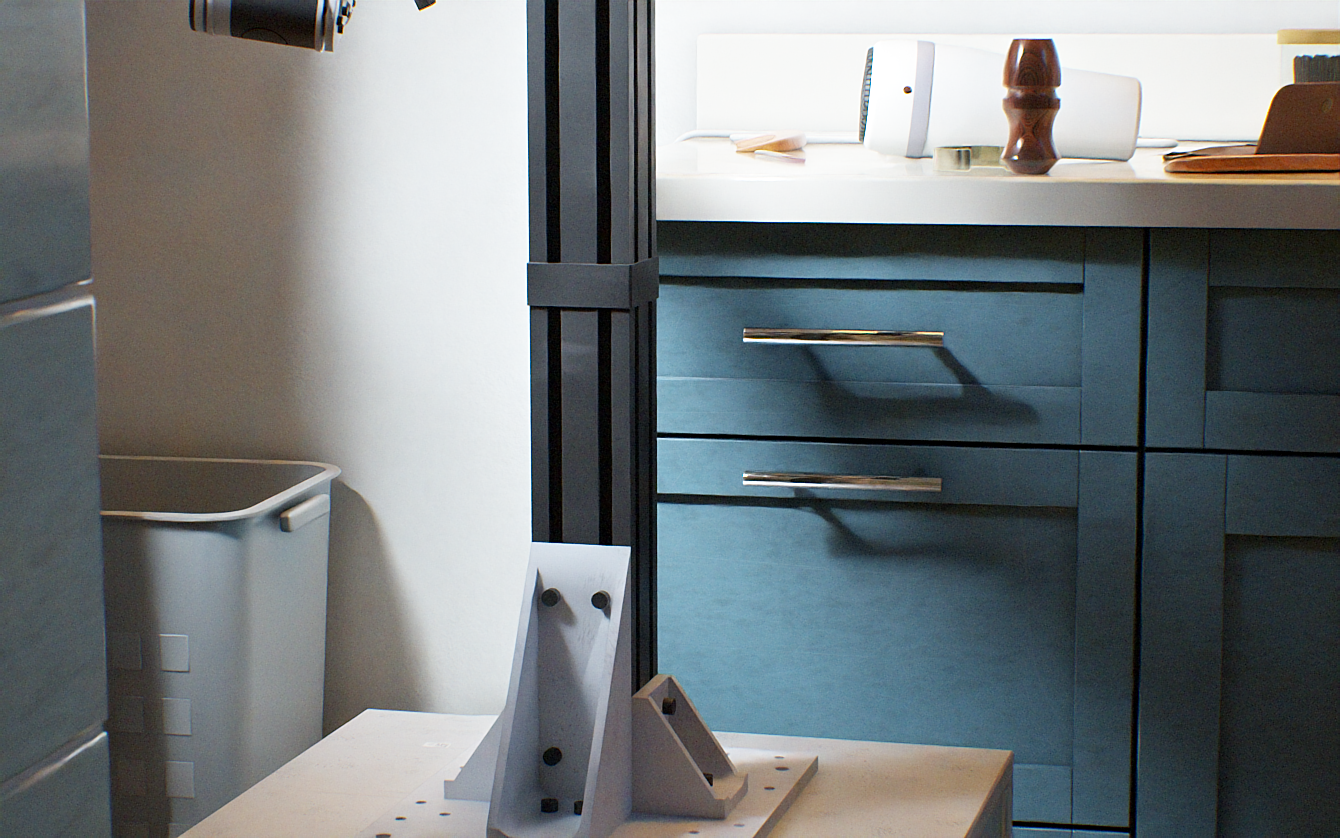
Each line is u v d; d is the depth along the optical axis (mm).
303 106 2553
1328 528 1899
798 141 2230
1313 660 1922
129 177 2597
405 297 2560
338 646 2623
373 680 2620
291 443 2603
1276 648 1926
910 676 1981
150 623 2336
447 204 2539
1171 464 1914
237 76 2561
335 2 1569
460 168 2531
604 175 1615
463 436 2568
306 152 2559
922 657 1977
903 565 1970
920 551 1966
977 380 1941
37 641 664
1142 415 1933
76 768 688
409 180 2543
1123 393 1914
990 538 1955
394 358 2570
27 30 649
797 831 1652
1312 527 1901
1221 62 2360
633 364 1625
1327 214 1844
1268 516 1906
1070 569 1947
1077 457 1927
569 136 1607
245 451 2613
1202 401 1903
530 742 1640
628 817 1647
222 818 1681
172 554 2320
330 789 1743
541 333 1628
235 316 2596
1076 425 1923
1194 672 1932
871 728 1992
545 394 1633
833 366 1960
